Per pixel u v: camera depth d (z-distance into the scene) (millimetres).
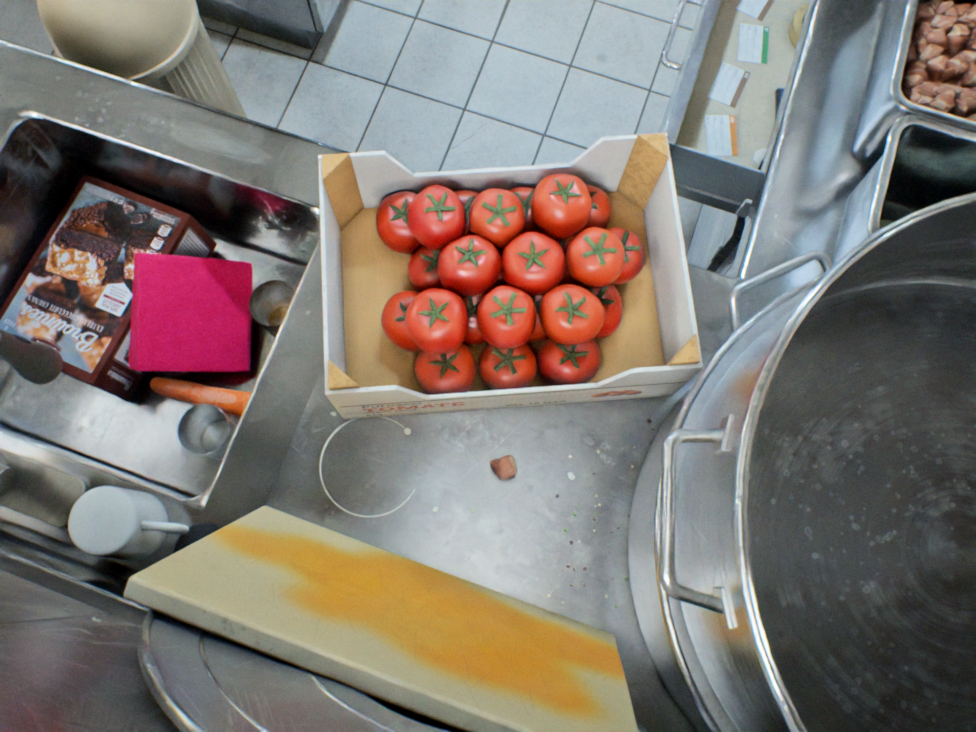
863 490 743
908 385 769
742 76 1351
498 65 2131
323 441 964
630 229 1030
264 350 1252
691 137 1321
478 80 2119
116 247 1177
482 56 2138
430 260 960
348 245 1023
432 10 2175
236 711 530
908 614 715
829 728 690
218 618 624
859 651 707
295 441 964
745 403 601
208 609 625
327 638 641
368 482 952
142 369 1126
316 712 562
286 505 944
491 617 820
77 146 1137
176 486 1198
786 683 700
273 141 1067
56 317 1152
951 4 1076
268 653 621
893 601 718
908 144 940
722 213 1508
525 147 2069
